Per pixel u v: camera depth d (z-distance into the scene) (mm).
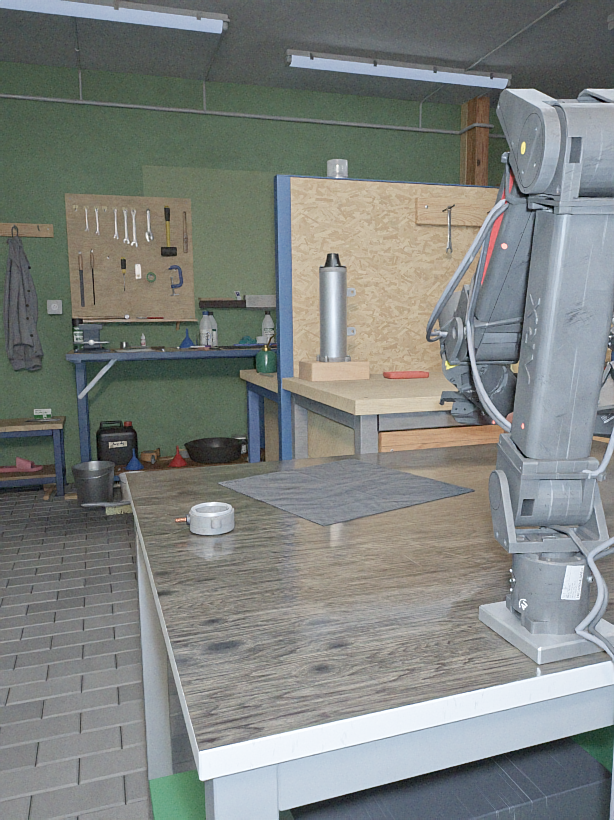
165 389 4452
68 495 3963
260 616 585
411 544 768
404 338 2034
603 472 509
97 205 4160
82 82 4060
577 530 550
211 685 475
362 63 3923
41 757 1600
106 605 2456
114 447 4185
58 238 4133
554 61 4025
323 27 3520
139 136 4198
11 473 4023
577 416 501
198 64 4005
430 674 486
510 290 609
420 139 4765
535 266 490
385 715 442
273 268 4566
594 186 446
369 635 547
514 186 531
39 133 4025
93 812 1417
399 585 650
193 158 4313
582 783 785
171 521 867
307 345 1944
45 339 4187
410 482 1056
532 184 450
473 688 467
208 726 427
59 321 4198
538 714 499
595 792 787
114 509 3636
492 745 488
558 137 427
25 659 2068
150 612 1141
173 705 1810
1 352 4120
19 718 1758
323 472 1133
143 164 4226
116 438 4182
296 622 573
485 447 1340
